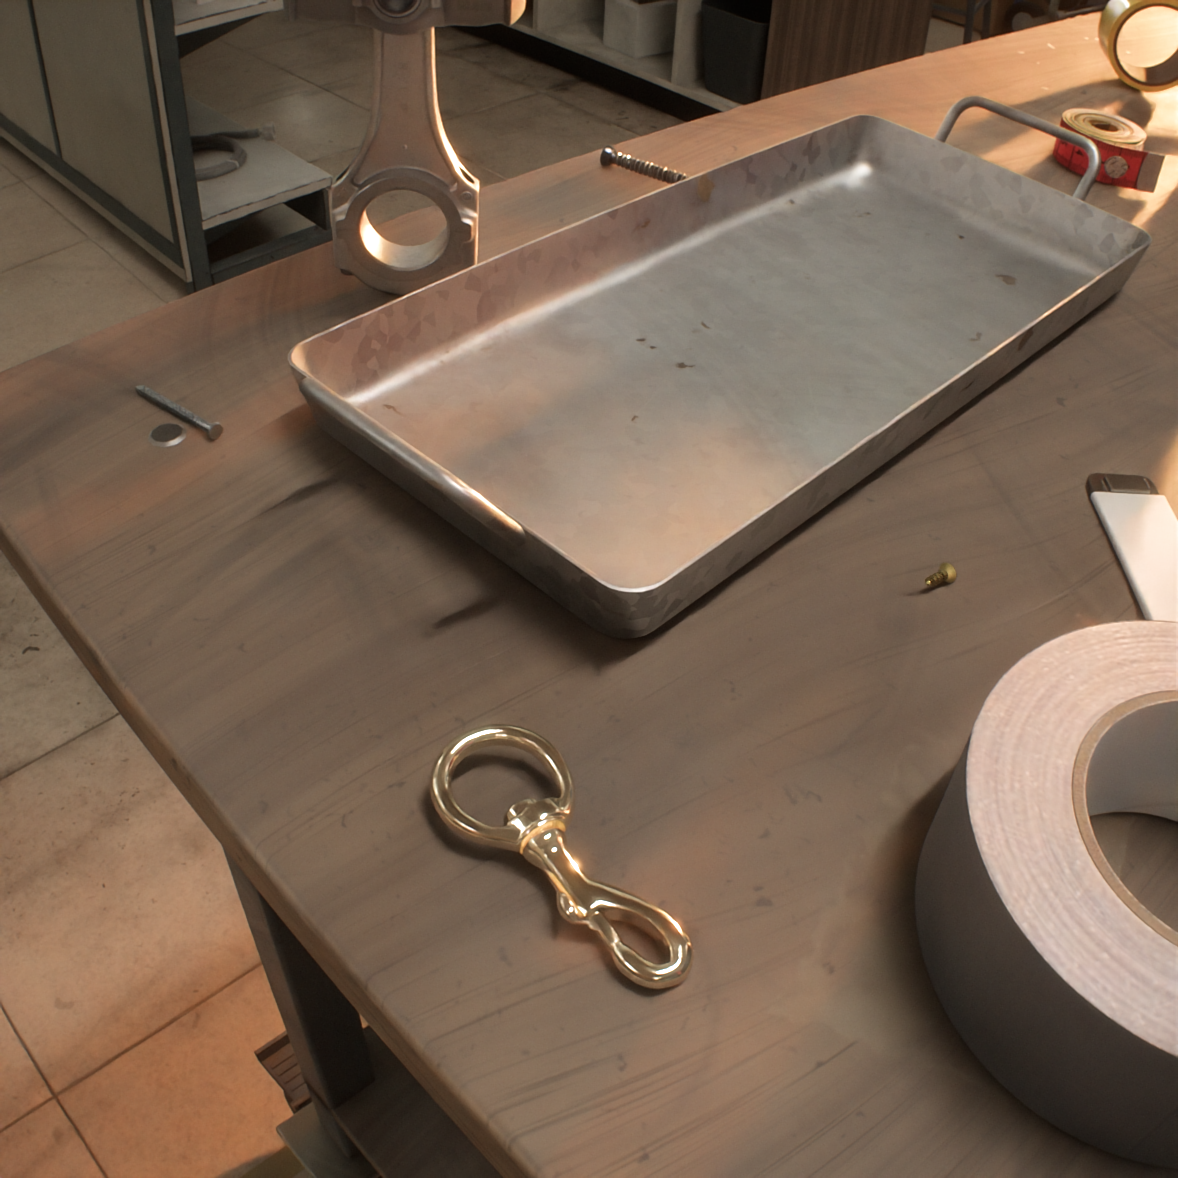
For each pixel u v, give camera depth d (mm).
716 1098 261
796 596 379
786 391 456
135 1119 1070
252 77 2963
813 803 322
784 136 645
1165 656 297
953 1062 268
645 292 505
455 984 279
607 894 288
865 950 289
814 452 429
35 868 1266
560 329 481
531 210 564
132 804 1337
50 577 373
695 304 499
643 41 2797
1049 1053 243
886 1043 271
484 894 298
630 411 442
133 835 1306
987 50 791
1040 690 287
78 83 2067
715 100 2634
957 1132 255
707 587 367
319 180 2147
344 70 3000
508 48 3140
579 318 487
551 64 3046
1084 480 430
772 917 296
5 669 1473
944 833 279
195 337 476
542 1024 273
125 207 2149
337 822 311
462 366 459
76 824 1312
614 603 339
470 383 451
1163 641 301
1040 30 842
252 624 361
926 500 417
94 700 1445
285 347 471
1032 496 421
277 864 301
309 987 682
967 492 421
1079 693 287
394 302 438
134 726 352
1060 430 452
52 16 2026
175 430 428
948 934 270
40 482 407
